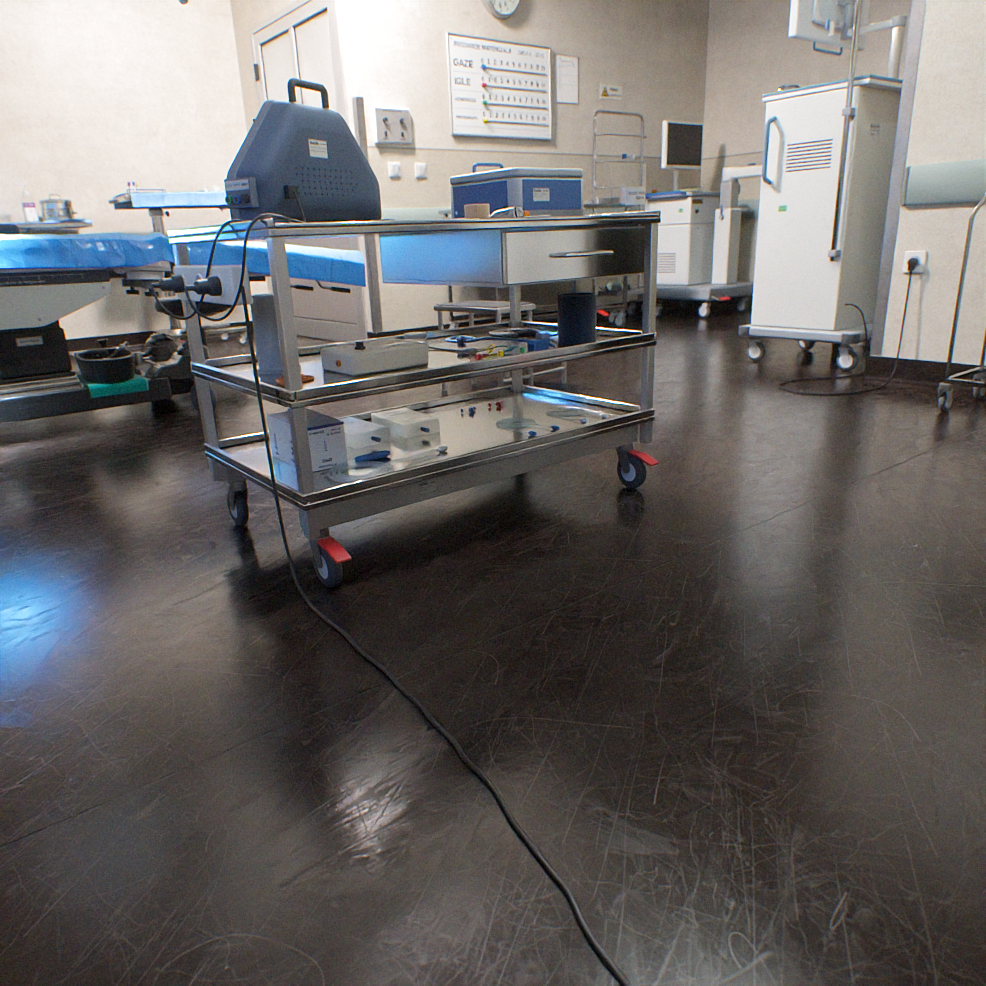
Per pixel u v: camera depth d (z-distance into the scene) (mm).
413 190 4970
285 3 4986
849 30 3467
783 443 2469
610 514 1916
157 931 797
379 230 1427
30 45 4943
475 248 1709
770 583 1510
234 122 5810
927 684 1161
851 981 713
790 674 1203
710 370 3782
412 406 2224
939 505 1880
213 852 898
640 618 1396
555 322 5988
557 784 985
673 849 874
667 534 1775
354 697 1193
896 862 843
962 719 1077
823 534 1736
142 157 5485
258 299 1678
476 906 810
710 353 4291
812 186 3502
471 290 5433
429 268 1866
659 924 780
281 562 1713
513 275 1659
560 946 761
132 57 5305
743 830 897
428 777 1008
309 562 1706
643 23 5836
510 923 789
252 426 3024
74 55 5099
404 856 880
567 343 1979
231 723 1141
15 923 814
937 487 2006
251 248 3275
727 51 6187
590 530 1819
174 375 3187
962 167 2927
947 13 2869
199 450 2698
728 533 1765
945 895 799
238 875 864
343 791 989
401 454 1780
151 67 5389
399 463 1709
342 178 1723
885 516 1825
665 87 6133
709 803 941
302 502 1466
